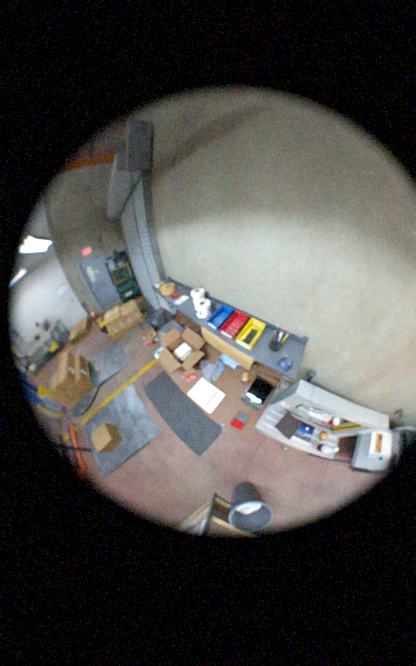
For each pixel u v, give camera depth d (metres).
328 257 0.430
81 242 1.595
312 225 0.399
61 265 1.217
